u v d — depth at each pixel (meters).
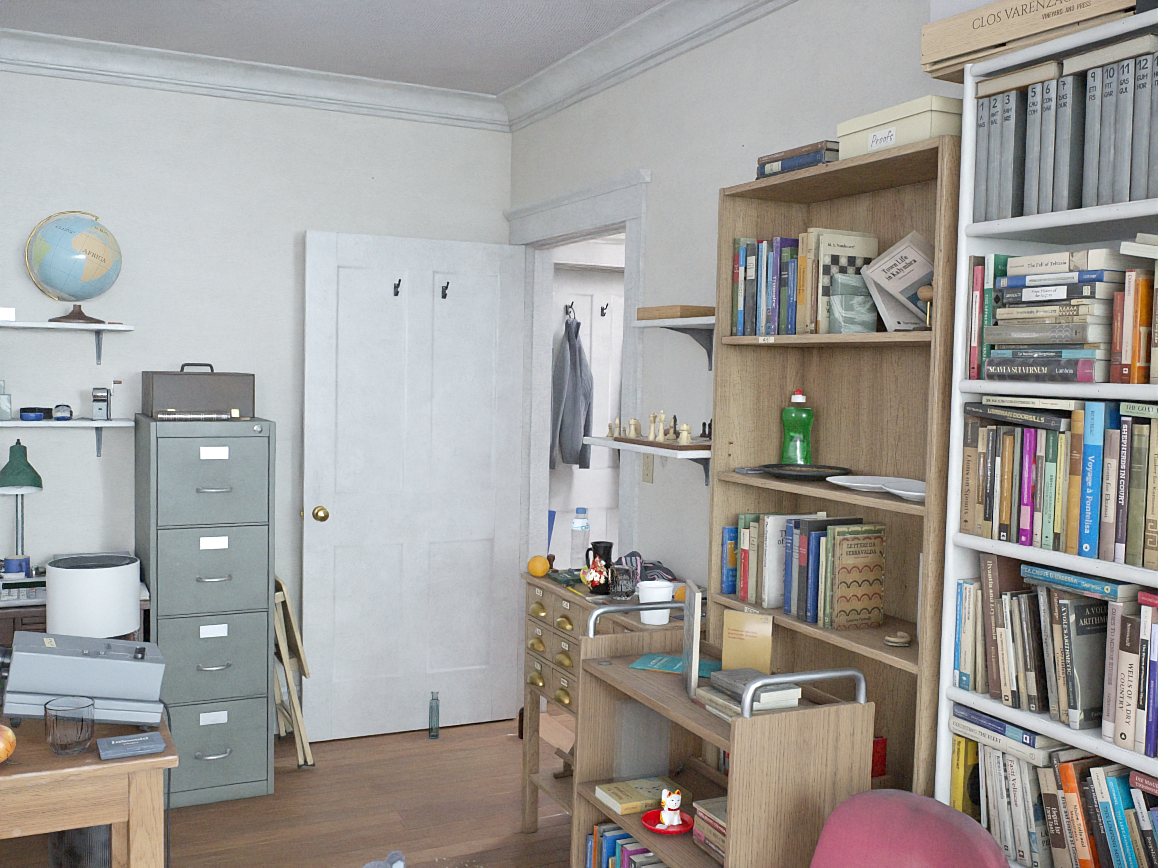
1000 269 2.062
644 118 3.805
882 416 2.695
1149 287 1.775
